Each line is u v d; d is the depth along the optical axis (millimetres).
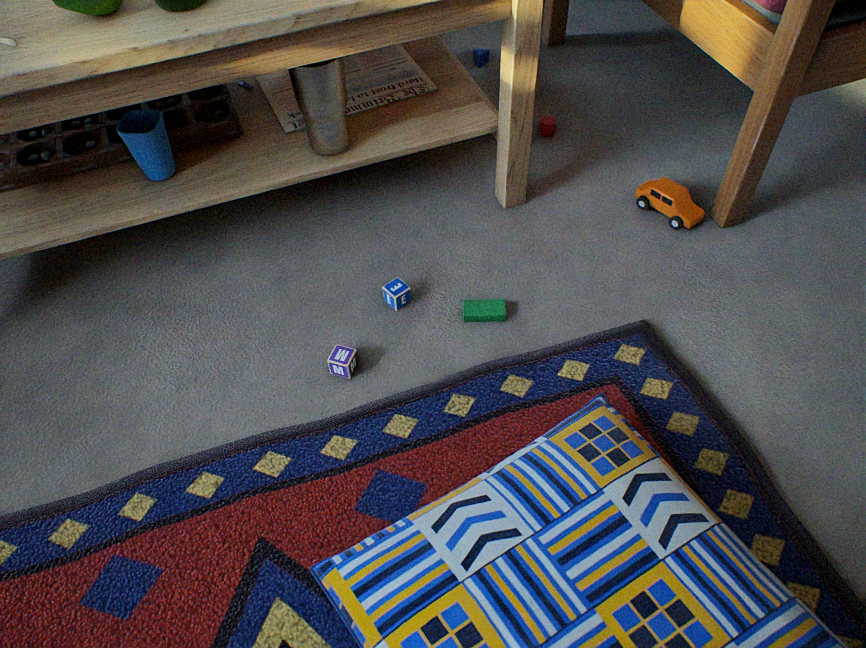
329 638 810
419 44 1373
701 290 1129
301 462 953
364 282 1176
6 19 896
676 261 1172
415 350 1079
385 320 1120
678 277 1149
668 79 1518
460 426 979
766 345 1053
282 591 847
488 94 1514
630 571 722
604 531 749
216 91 1278
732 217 1199
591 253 1194
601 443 834
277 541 887
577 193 1294
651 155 1355
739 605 703
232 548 884
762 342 1057
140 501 927
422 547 765
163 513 915
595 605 697
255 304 1156
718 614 694
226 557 877
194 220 1297
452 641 693
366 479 934
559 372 1026
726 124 1406
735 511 880
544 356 1047
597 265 1175
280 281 1186
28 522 915
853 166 1306
